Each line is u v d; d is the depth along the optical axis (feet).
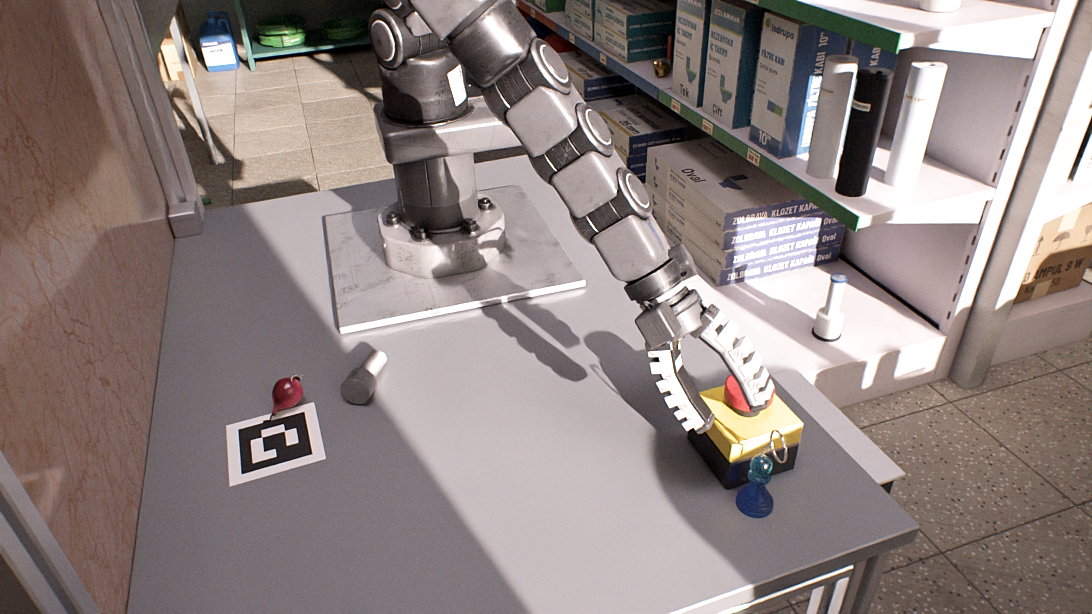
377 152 10.569
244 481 2.150
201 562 1.921
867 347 5.637
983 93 5.020
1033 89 4.643
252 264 3.209
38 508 1.475
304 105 12.466
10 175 1.711
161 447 2.285
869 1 4.823
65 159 2.132
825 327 5.663
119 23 3.062
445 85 2.694
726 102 6.114
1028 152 4.918
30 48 2.048
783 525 1.938
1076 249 5.897
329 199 3.725
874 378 5.696
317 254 3.258
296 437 2.295
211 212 3.660
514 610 1.766
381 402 2.415
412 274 3.010
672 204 6.951
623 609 1.756
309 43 14.742
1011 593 4.374
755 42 5.773
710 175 6.642
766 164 5.616
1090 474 5.097
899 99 5.740
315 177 9.927
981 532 4.740
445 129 2.735
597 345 2.619
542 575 1.844
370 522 2.006
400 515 2.021
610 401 2.370
